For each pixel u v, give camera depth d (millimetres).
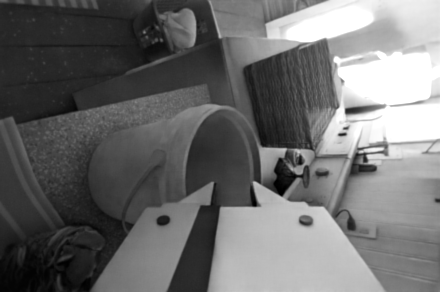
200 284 64
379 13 2513
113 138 357
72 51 1218
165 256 90
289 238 98
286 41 1051
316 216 113
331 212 861
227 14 2401
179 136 251
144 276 81
